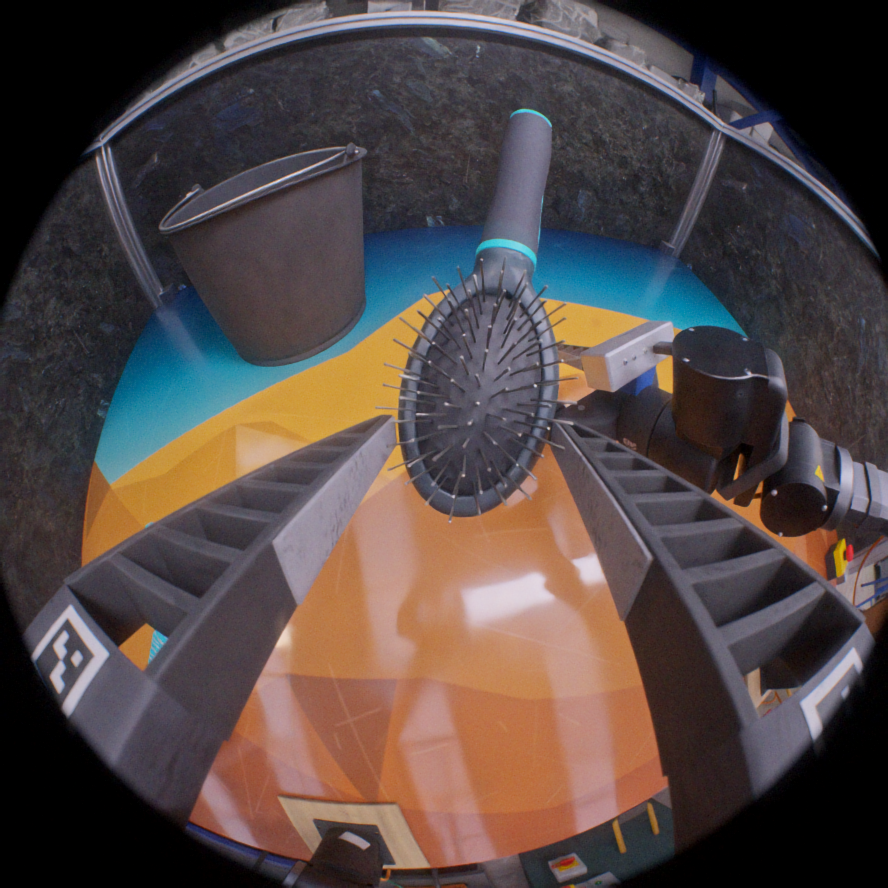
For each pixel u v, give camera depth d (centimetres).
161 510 31.4
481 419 10.8
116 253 31.8
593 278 59.3
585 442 8.9
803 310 36.4
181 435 37.0
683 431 15.4
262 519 5.0
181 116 16.6
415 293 51.9
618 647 27.5
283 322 36.1
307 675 25.0
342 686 24.9
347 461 7.8
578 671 26.5
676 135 37.5
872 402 18.8
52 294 14.9
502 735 23.0
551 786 18.9
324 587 29.9
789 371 47.3
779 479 11.2
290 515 5.2
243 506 6.5
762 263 44.5
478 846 13.6
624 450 8.1
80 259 20.0
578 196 61.6
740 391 10.9
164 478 33.6
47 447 19.3
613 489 6.0
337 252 33.4
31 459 14.7
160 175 26.7
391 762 20.8
